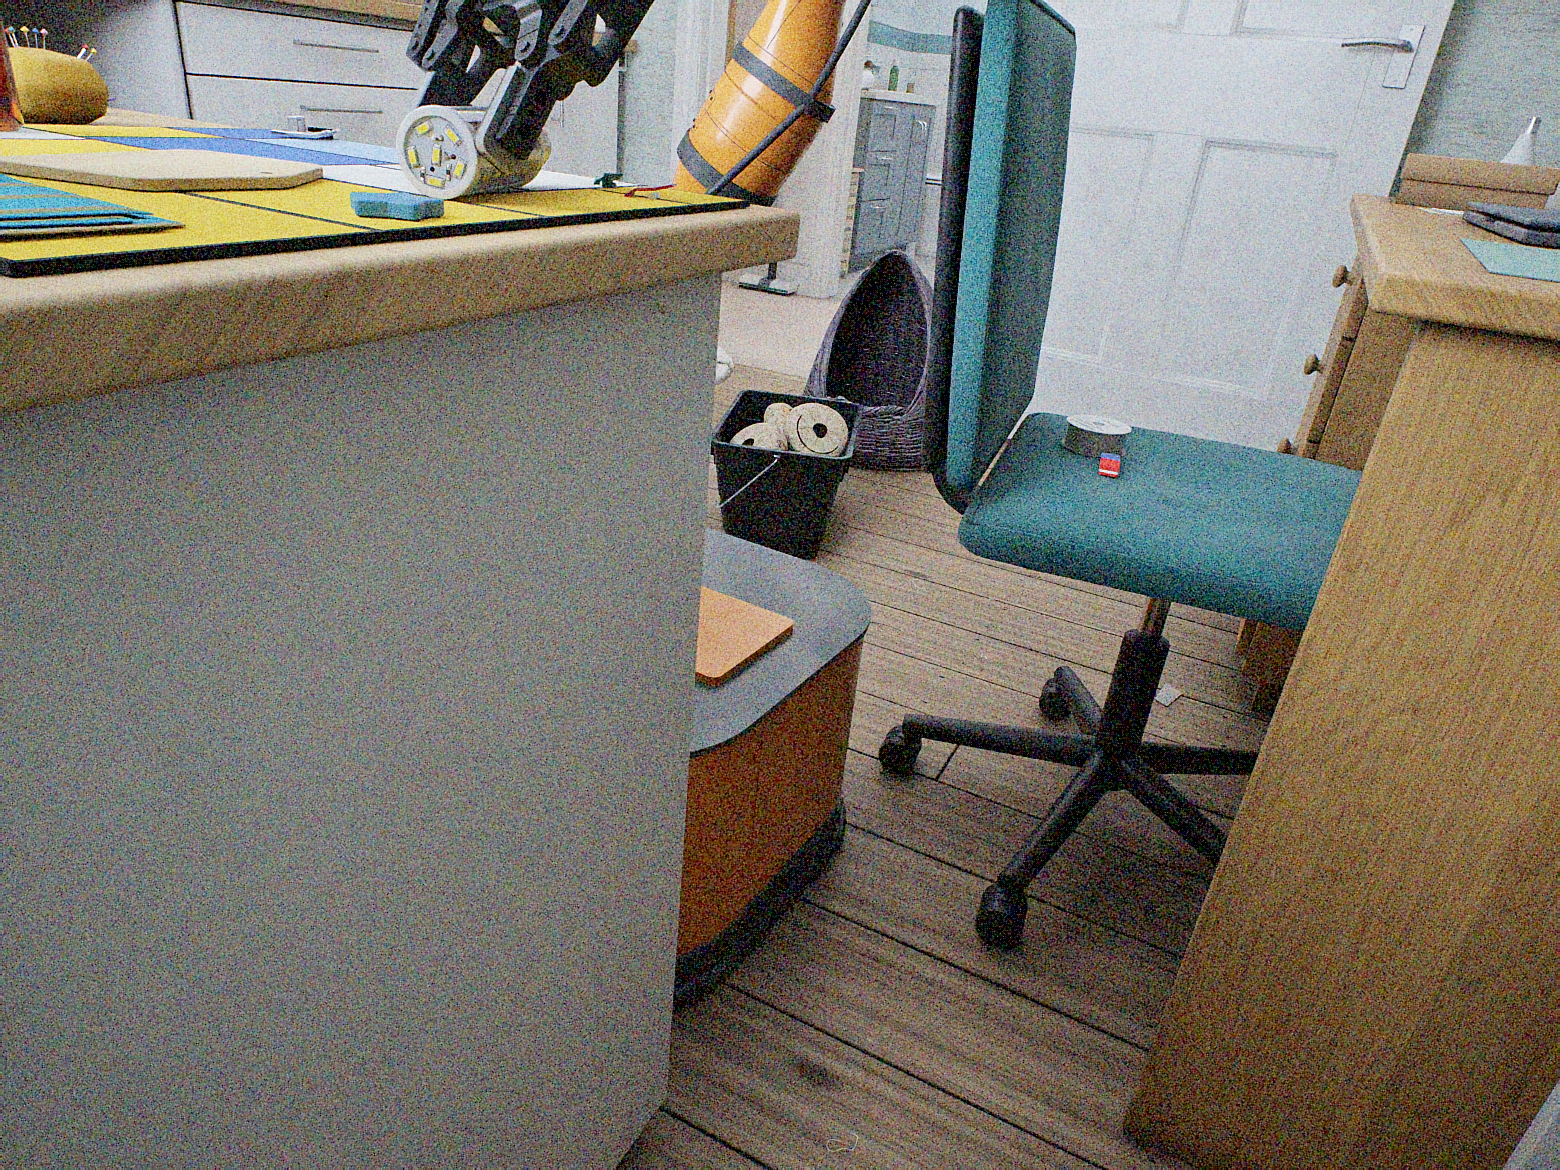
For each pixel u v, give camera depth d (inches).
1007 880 42.17
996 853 47.94
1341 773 27.32
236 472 12.26
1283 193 88.70
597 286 16.30
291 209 14.33
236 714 13.26
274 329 11.29
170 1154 14.37
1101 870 47.54
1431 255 26.80
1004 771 54.03
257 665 13.35
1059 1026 39.12
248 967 14.71
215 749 13.12
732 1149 33.44
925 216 234.47
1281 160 87.96
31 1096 12.14
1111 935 43.78
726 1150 33.28
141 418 11.03
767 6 31.23
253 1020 15.10
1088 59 92.58
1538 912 26.25
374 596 14.89
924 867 46.60
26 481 10.16
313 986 16.08
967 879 46.14
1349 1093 30.61
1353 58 82.67
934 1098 35.76
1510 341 22.28
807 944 41.72
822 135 167.15
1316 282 89.27
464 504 16.09
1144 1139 34.85
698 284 20.53
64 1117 12.64
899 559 78.04
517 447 16.86
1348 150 84.90
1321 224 87.64
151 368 10.17
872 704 58.82
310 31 80.82
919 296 100.48
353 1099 17.84
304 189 16.46
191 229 12.11
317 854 15.33
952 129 33.67
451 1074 20.52
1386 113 82.76
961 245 36.15
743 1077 35.81
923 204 232.98
